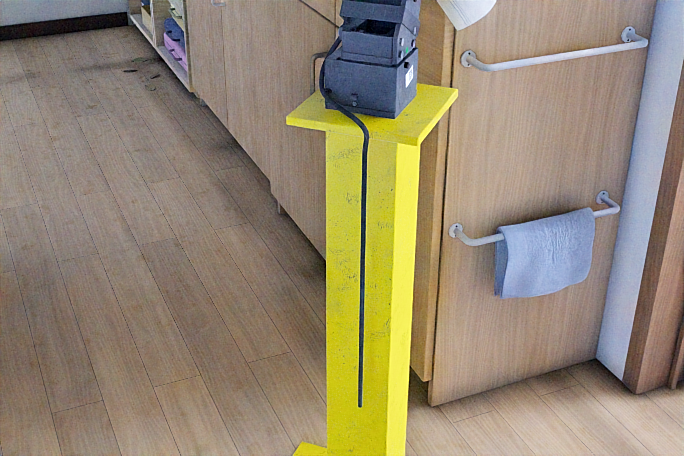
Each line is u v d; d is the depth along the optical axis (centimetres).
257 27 258.6
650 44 178.3
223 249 256.1
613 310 205.3
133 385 205.6
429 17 162.5
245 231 264.8
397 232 126.4
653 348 198.6
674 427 194.5
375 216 125.0
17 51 397.0
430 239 179.3
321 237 237.0
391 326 132.7
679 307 195.9
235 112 295.8
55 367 211.0
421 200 179.6
